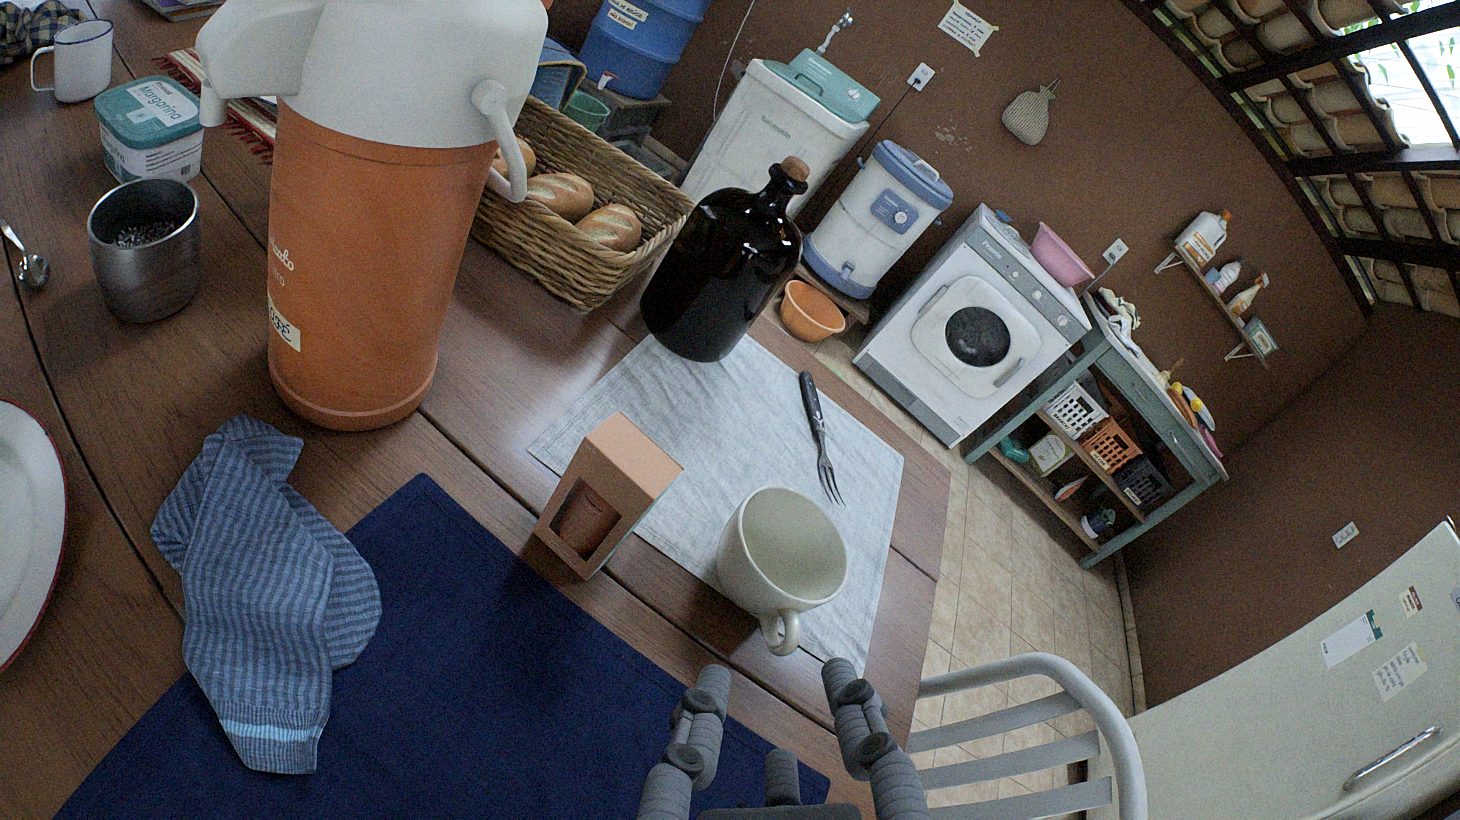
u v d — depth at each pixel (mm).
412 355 310
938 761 1314
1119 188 2090
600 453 289
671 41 2210
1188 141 1840
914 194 2082
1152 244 2137
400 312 273
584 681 308
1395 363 1471
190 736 164
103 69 291
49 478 164
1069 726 1676
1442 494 1001
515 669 291
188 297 286
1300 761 784
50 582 141
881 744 165
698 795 293
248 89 145
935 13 2033
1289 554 1678
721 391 556
